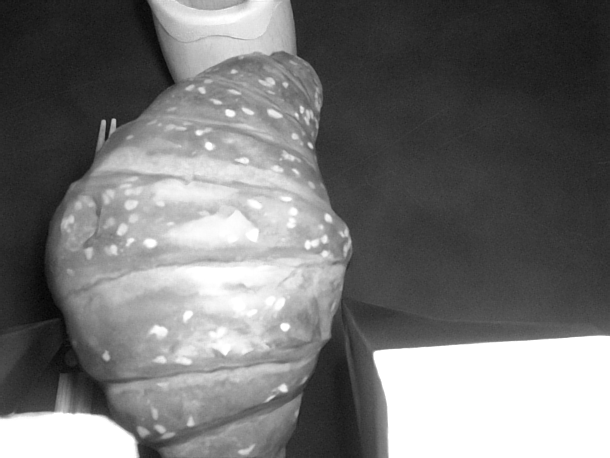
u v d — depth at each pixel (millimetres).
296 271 102
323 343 110
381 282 214
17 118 241
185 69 192
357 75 256
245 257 96
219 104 116
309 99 137
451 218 226
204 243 92
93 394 193
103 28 264
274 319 98
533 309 211
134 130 111
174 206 94
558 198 231
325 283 111
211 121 113
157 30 187
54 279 103
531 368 52
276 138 117
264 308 97
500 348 57
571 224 226
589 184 235
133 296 92
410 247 220
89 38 261
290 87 132
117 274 93
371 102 250
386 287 213
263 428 105
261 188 101
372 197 229
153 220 92
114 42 261
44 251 215
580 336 64
